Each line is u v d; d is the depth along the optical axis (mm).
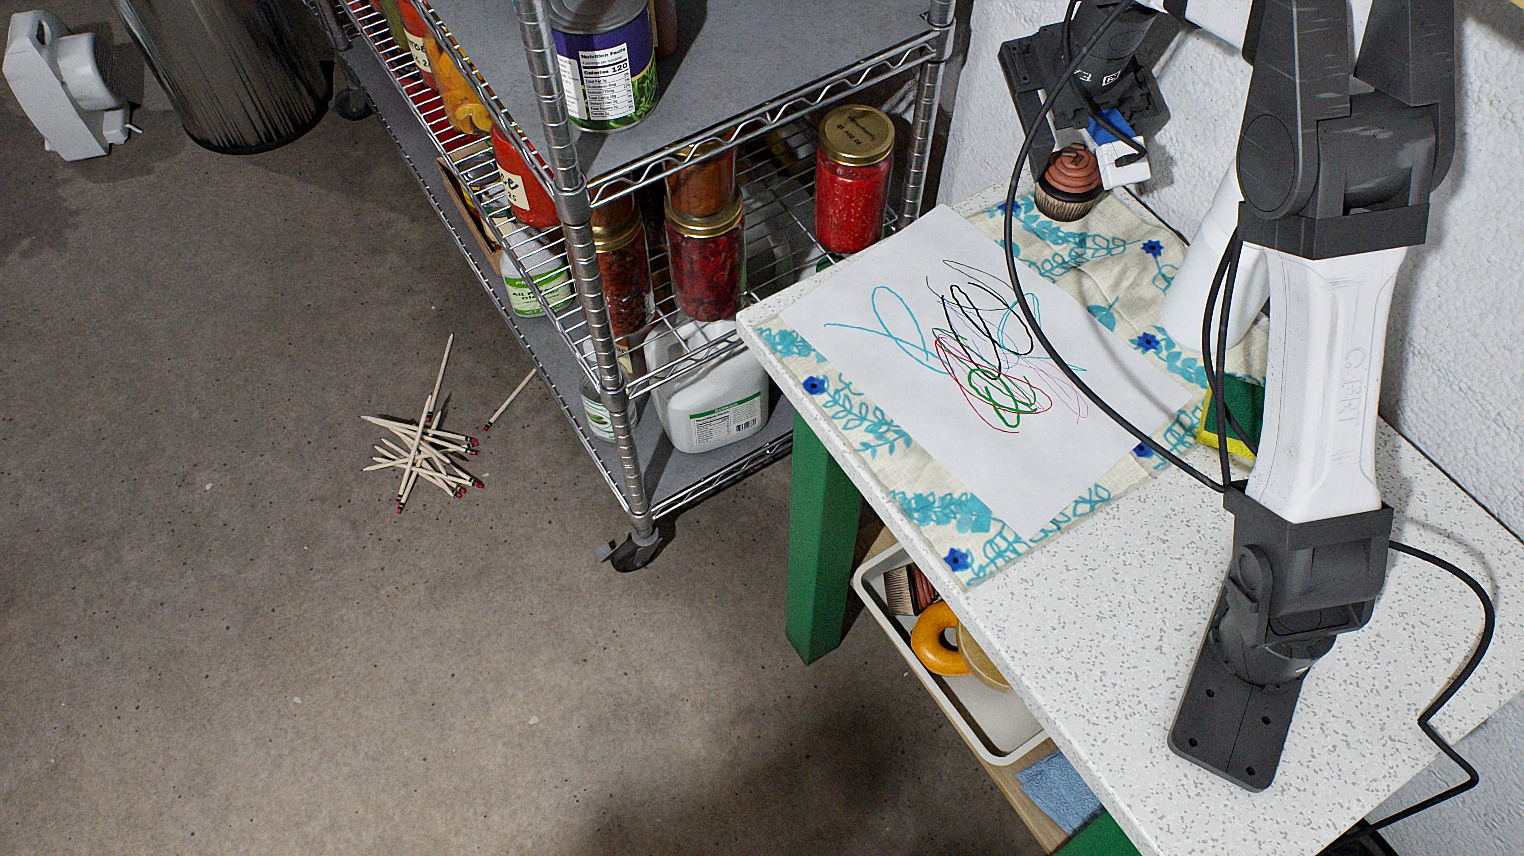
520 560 1670
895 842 1442
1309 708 766
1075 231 1007
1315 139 570
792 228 1546
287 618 1623
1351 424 637
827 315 958
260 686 1568
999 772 1256
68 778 1500
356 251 2013
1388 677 777
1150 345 936
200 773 1502
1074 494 858
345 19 2375
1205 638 784
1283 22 567
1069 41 870
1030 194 1034
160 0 1851
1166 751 751
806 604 1397
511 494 1732
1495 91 719
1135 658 787
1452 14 566
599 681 1565
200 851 1447
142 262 2005
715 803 1472
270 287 1969
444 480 1741
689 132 1013
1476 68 723
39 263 2007
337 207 2074
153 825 1465
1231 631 751
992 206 1026
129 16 1898
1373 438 646
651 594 1637
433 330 1912
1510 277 771
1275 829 723
